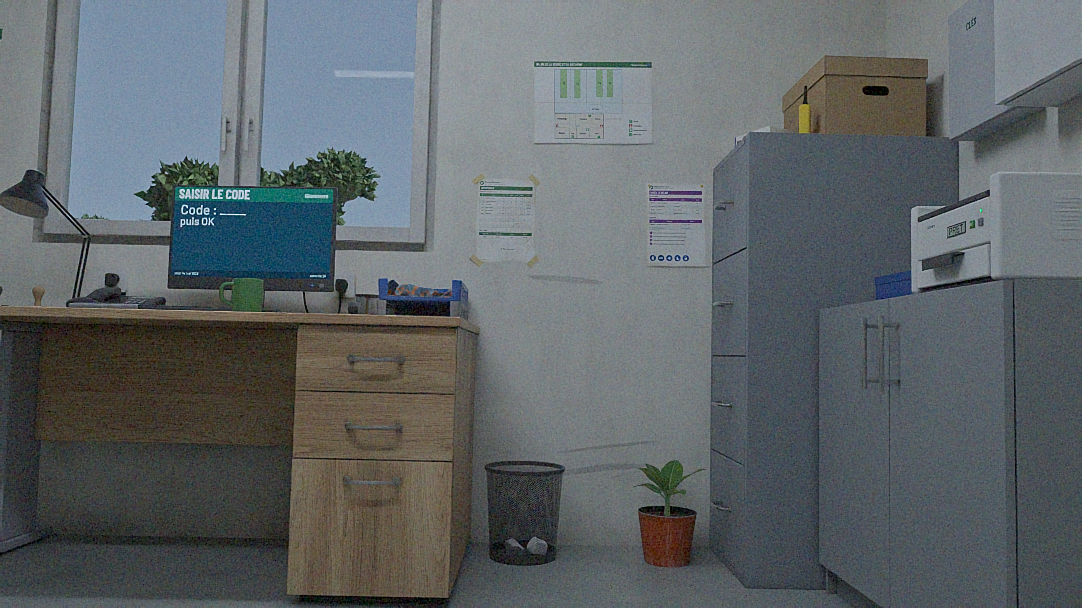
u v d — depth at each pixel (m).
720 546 2.574
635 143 2.827
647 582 2.303
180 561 2.410
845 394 2.089
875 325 1.887
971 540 1.480
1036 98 1.853
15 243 2.783
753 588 2.268
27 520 2.556
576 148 2.826
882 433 1.864
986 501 1.434
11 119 2.810
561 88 2.838
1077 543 1.372
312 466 2.024
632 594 2.182
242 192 2.587
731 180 2.547
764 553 2.272
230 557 2.470
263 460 2.746
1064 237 1.452
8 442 2.454
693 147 2.831
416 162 2.821
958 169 2.349
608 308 2.792
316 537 2.014
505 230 2.804
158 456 2.743
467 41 2.846
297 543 2.012
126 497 2.733
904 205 2.340
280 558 2.472
